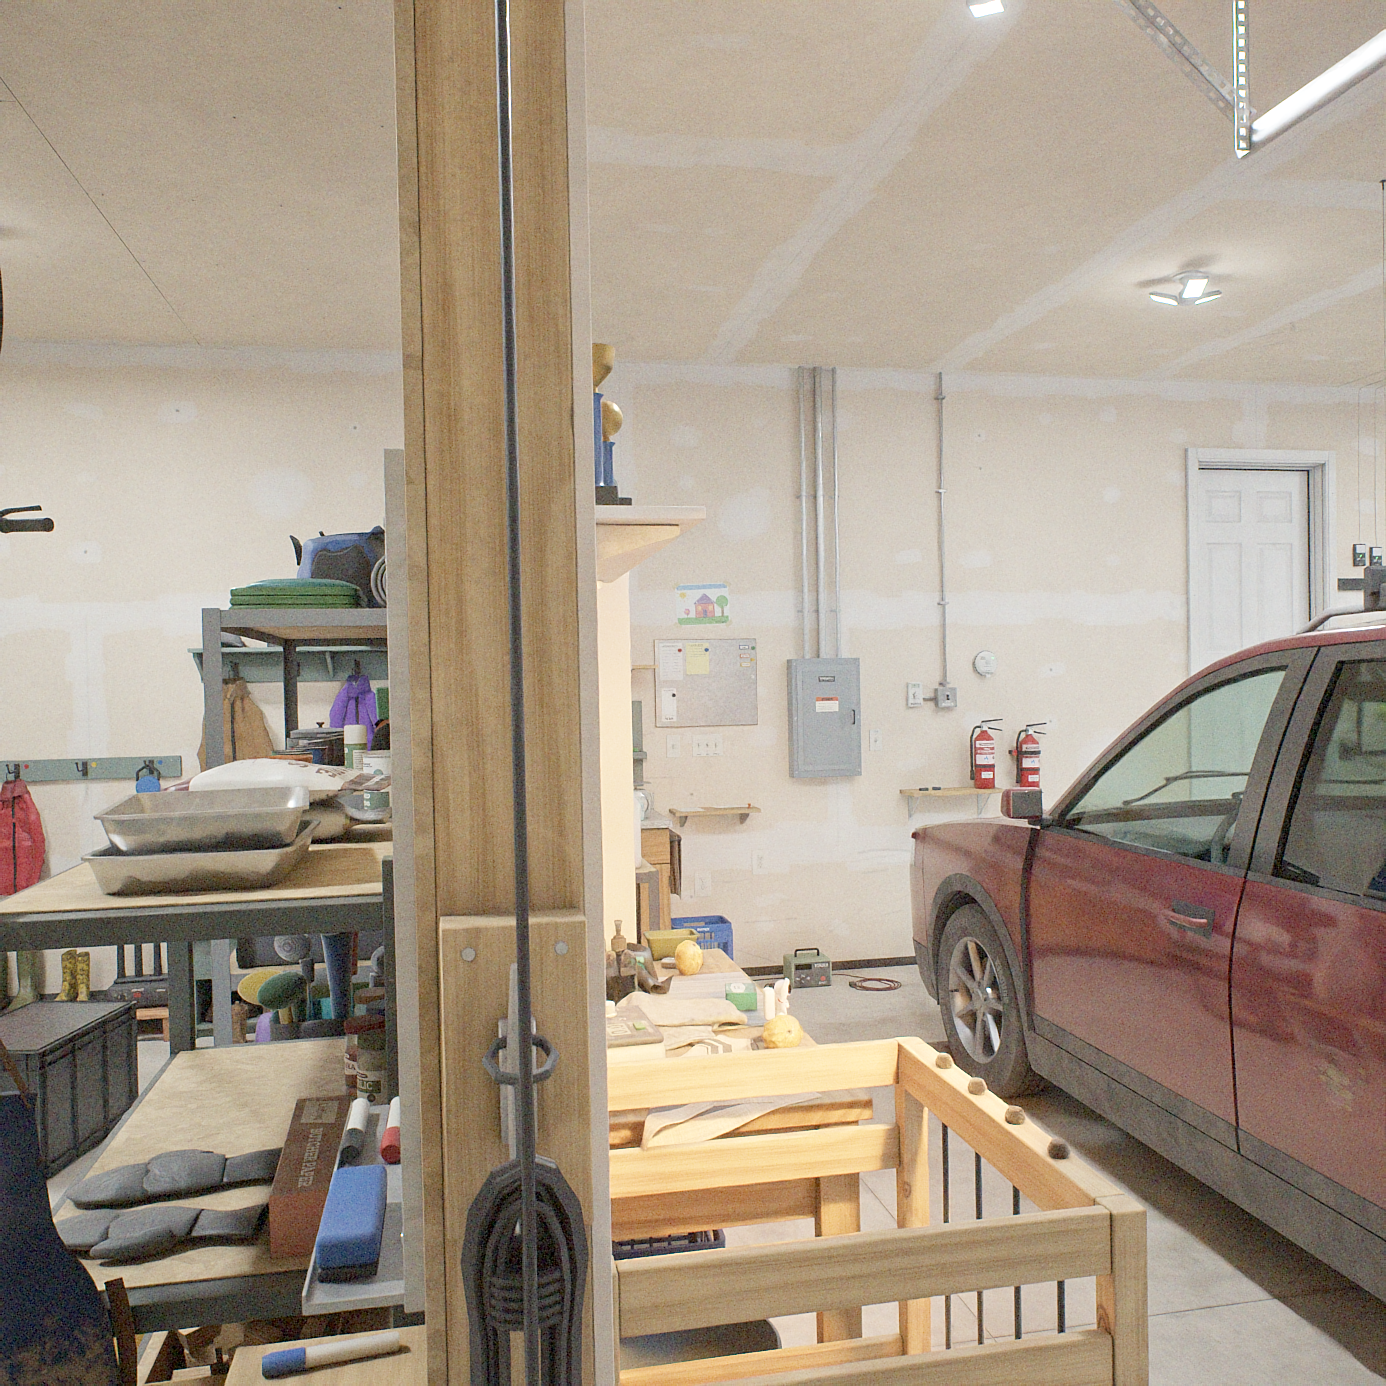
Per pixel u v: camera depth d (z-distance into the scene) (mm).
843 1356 1723
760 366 6046
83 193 3801
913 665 6258
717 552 6037
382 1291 792
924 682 6271
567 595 751
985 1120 1449
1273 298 5115
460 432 736
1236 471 6728
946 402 6272
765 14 2862
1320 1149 2566
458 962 703
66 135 3406
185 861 1273
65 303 4860
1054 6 2853
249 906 1214
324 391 5644
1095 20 2917
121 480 5471
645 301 4985
